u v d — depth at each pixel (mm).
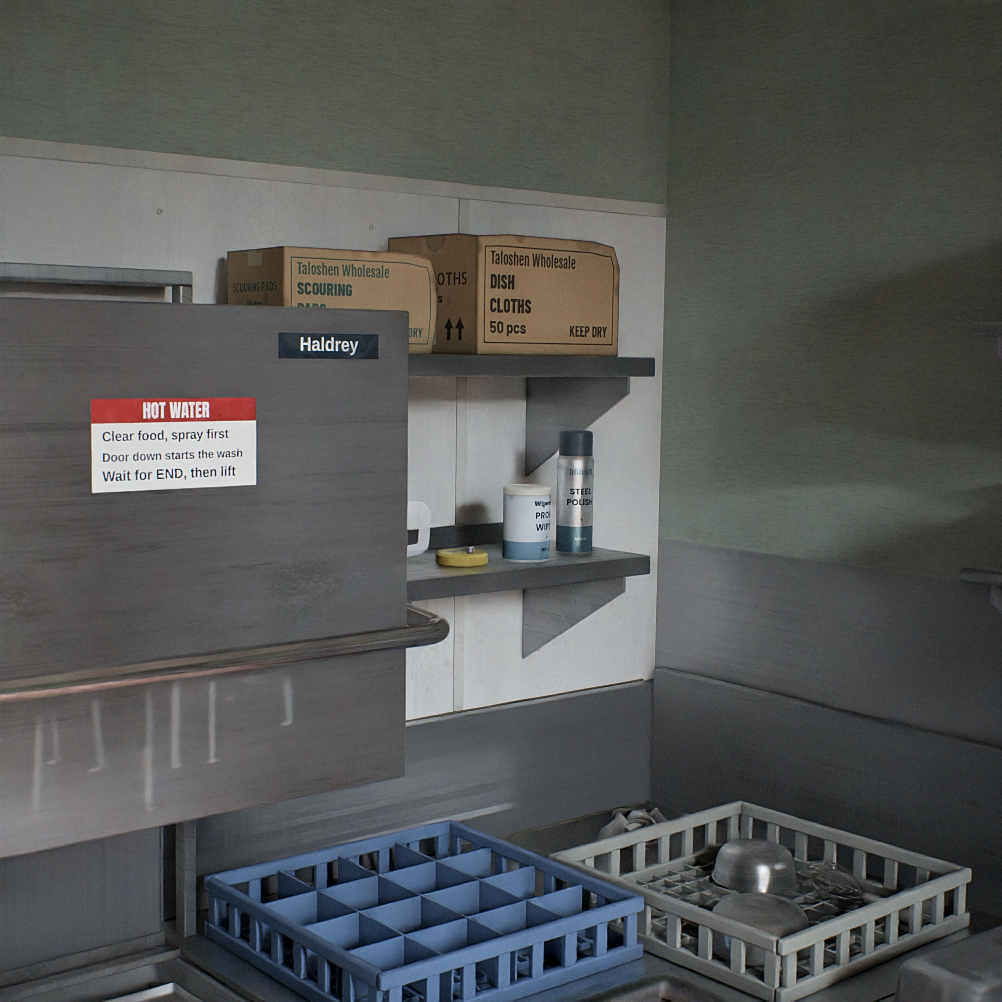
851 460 2823
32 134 2292
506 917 2376
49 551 1610
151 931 2451
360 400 1845
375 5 2658
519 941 2221
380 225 2705
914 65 2673
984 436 2605
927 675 2720
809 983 2259
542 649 3041
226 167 2498
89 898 2376
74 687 1572
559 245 2611
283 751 1819
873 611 2803
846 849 2836
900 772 2733
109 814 1681
